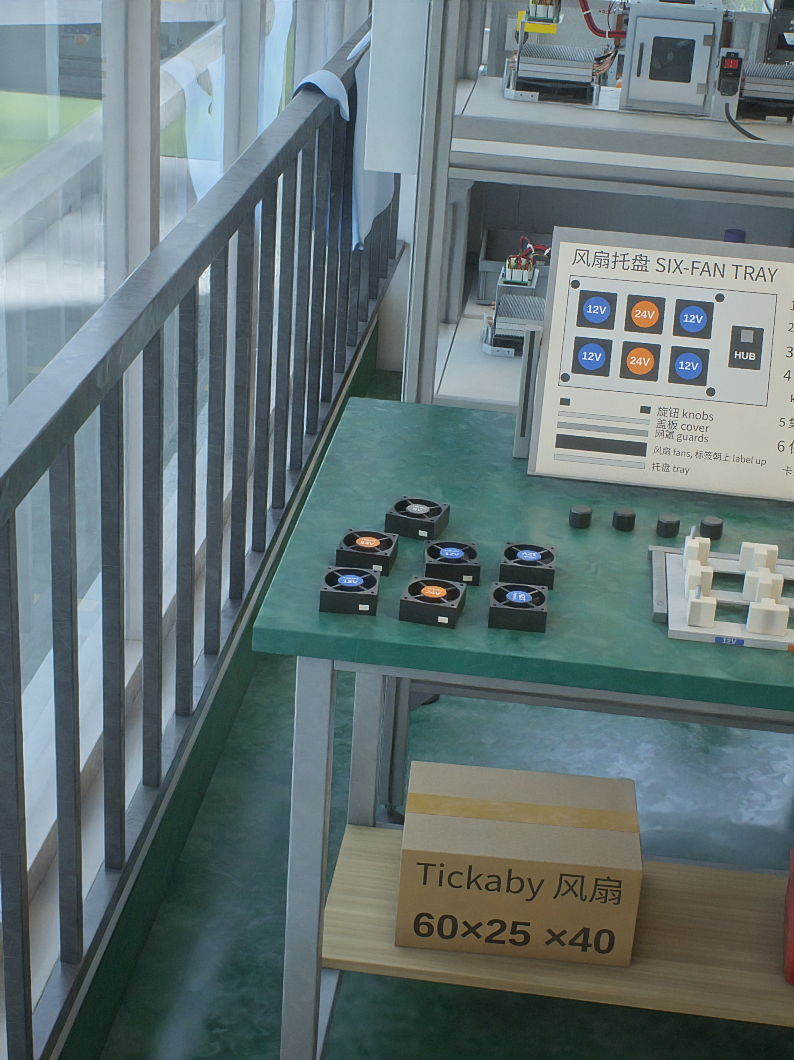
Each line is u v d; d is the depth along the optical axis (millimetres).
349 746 3221
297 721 1921
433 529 2026
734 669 1800
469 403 2639
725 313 2208
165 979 2602
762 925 2486
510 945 2379
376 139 2926
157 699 2305
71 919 1996
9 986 1804
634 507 2162
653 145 2449
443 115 2464
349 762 3172
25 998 1810
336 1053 2481
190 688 2515
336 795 3073
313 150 3123
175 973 2615
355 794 2630
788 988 2363
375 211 3959
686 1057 2519
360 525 2063
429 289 2571
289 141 2774
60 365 1768
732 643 1847
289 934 2041
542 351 2218
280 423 3142
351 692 3400
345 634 1817
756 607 1841
